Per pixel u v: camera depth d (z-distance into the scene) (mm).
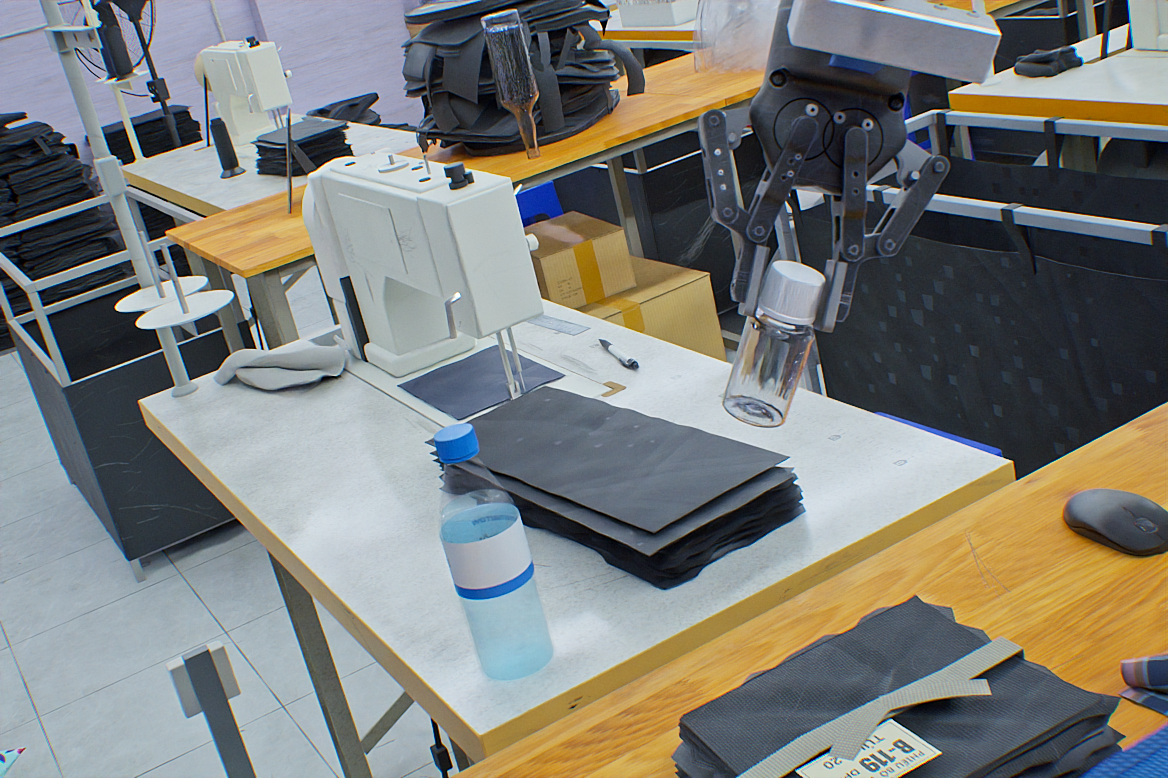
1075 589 1135
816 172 780
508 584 1171
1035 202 2575
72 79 1988
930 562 1222
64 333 4163
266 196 3422
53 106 6647
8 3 6474
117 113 6782
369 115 6615
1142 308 1978
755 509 1320
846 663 1042
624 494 1346
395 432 1798
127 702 2961
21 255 5853
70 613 3423
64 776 2754
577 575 1347
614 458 1428
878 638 1059
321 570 1486
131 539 3457
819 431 1511
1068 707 933
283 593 2134
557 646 1239
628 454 1430
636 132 3129
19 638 3363
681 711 1109
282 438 1874
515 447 1512
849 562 1283
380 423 1840
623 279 3394
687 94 3356
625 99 3480
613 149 3152
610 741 1095
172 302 1966
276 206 3283
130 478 3426
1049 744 917
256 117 4227
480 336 1693
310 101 7069
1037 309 2161
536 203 4292
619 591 1301
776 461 1337
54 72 6619
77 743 2857
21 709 3041
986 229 2714
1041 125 2505
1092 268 2514
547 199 4305
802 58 755
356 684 2812
